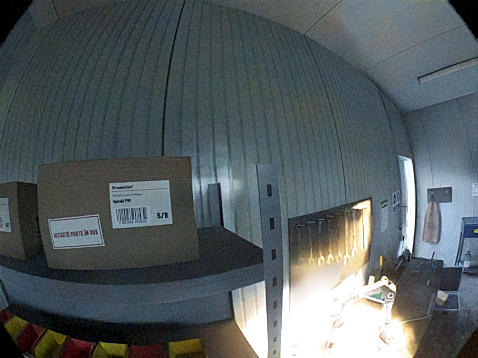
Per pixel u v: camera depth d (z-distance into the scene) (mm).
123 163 219
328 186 851
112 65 464
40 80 283
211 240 385
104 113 460
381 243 1159
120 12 443
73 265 157
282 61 820
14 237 96
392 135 1496
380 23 596
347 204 899
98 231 190
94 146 444
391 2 328
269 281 234
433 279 642
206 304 517
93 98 437
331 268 816
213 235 434
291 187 745
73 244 163
